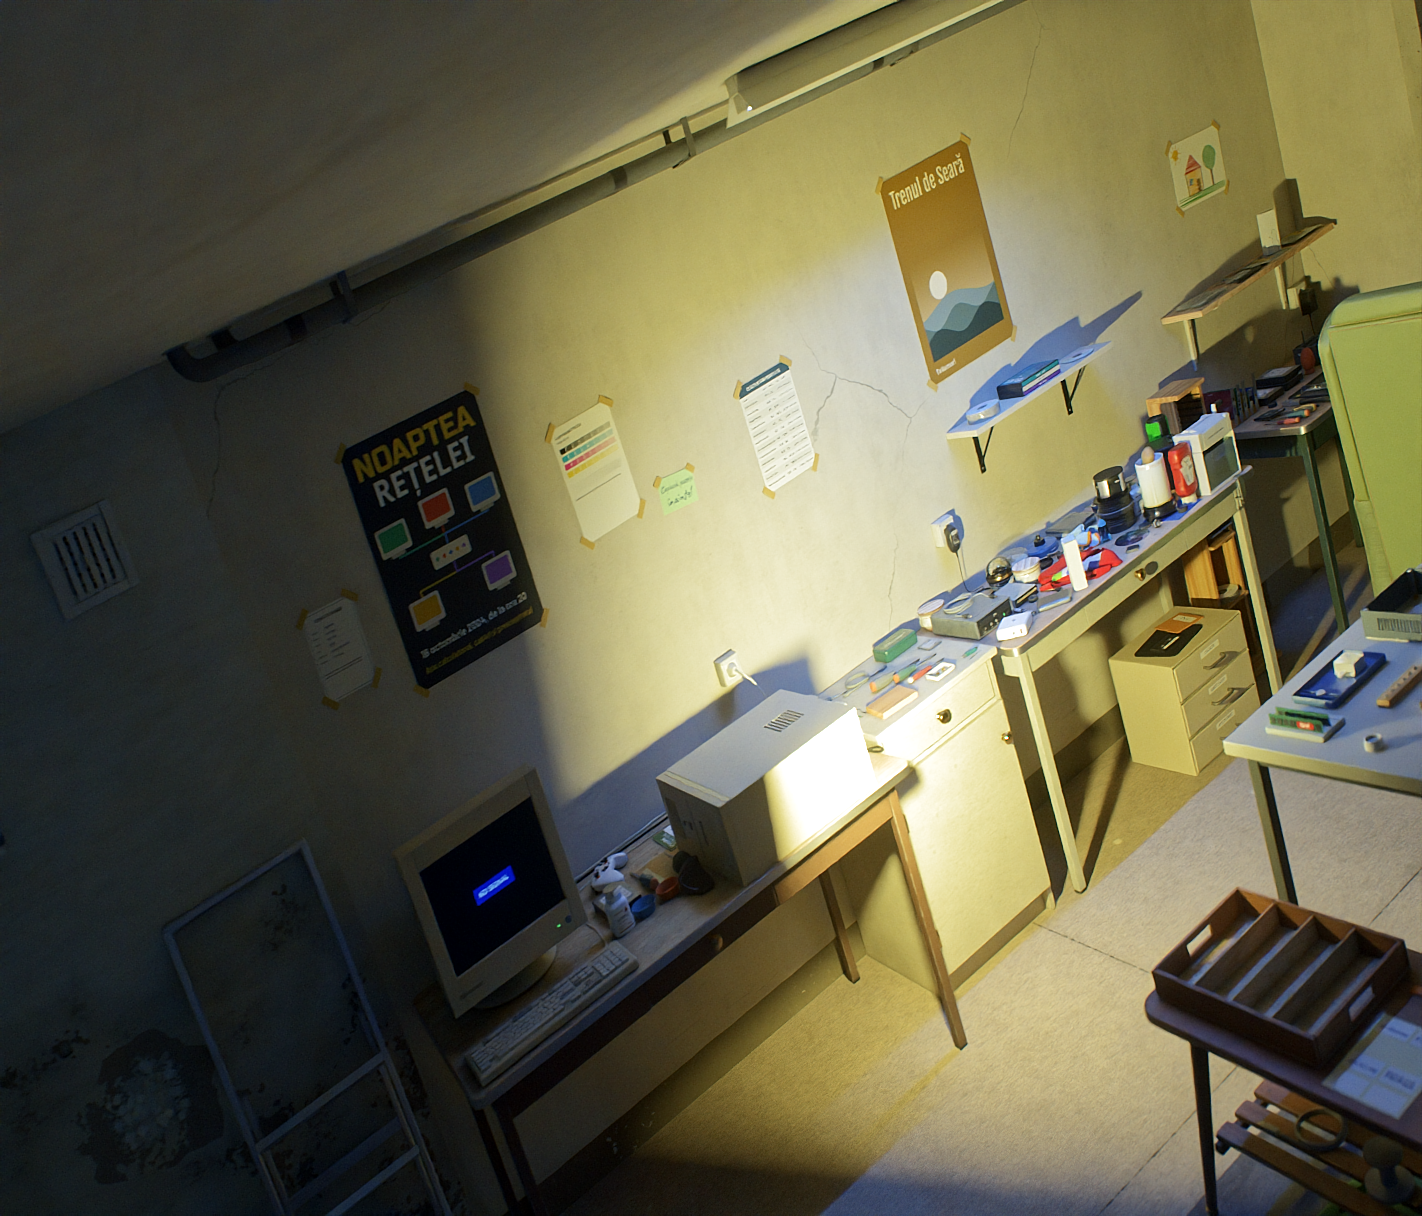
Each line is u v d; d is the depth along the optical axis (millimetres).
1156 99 4679
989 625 3916
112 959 3083
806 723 3345
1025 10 4368
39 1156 3021
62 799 3019
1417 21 4376
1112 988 3490
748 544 3916
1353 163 4761
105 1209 3094
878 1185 3223
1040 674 4503
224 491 3187
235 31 1050
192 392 3144
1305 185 4966
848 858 4034
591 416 3650
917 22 3346
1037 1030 3474
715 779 3283
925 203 4191
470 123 2002
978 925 3766
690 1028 3876
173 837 3139
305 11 1088
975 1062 3472
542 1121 3654
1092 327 4566
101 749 3056
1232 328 4913
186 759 3147
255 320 3208
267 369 3226
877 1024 3819
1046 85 4425
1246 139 4915
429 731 3458
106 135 1152
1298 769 2622
